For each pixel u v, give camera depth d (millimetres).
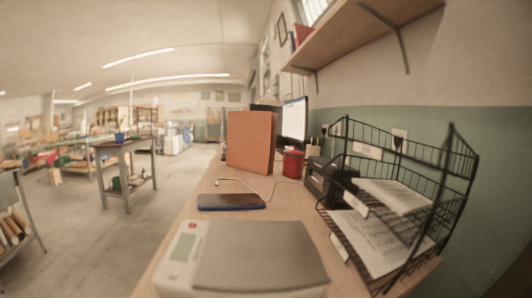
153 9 1617
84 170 2601
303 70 934
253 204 380
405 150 236
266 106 1305
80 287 680
